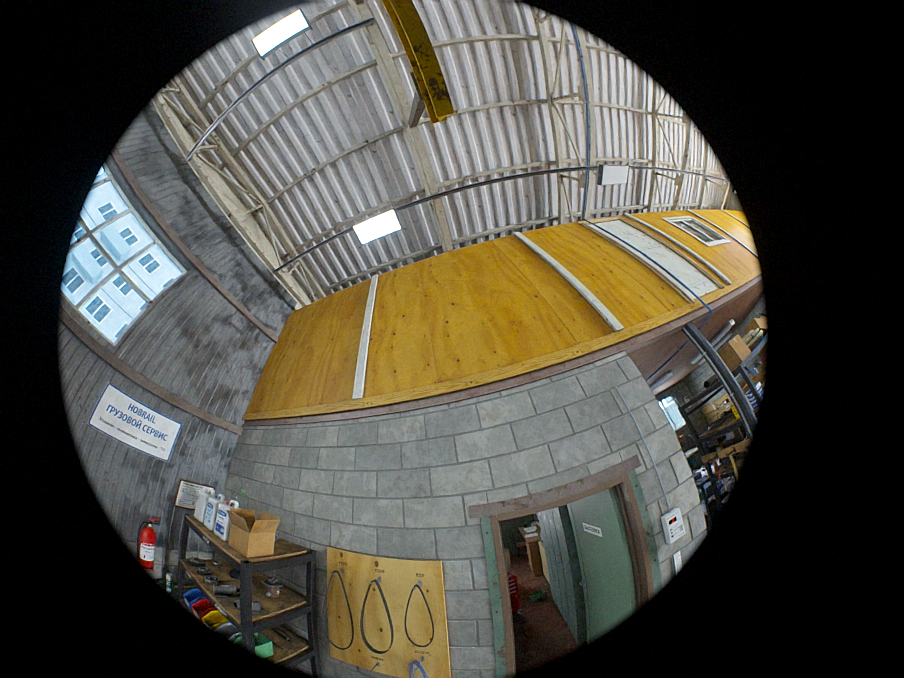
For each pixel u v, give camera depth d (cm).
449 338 177.8
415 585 62.8
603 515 72.2
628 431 78.5
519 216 315.3
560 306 155.0
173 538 62.0
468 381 143.1
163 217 121.4
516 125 202.6
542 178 258.0
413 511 99.0
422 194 296.0
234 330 226.0
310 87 143.2
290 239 335.3
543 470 89.7
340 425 158.5
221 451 159.9
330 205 297.3
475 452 111.9
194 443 132.9
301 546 90.7
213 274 201.3
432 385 151.6
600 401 98.0
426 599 59.0
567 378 117.9
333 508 111.6
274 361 262.3
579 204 280.8
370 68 135.9
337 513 108.5
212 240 199.3
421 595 61.3
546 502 77.5
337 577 75.3
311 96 152.4
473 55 119.6
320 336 255.7
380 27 82.1
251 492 134.0
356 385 175.4
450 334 180.4
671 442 58.6
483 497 92.6
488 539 75.6
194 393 151.6
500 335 160.3
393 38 99.5
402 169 263.2
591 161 161.5
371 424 149.8
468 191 288.0
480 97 175.4
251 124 159.6
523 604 121.3
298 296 327.4
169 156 103.6
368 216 320.0
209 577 41.8
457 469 108.7
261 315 280.8
